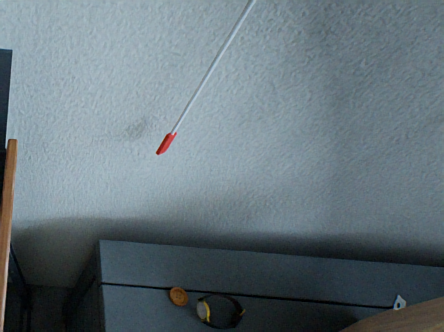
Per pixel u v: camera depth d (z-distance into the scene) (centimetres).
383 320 49.3
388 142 46.2
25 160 56.6
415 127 43.7
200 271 61.0
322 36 34.9
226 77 39.9
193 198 61.6
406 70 37.2
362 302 58.1
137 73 40.5
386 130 44.5
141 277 60.3
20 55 39.9
